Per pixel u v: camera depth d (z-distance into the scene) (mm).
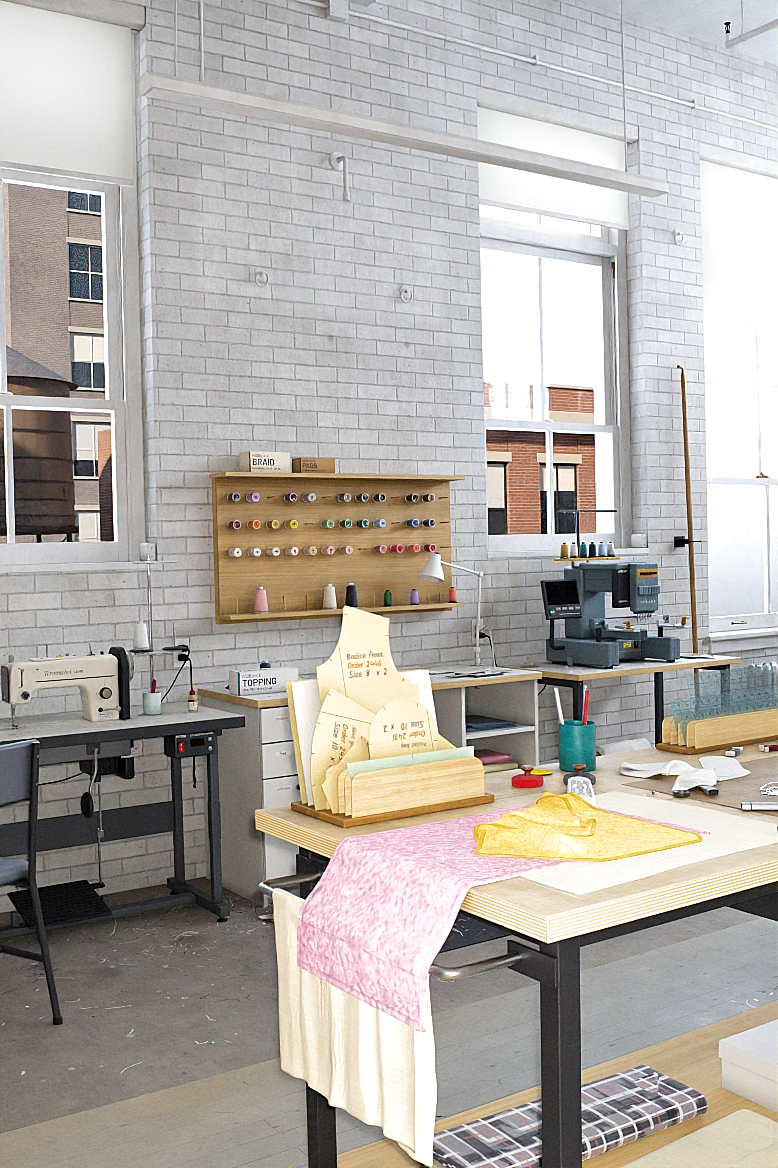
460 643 5791
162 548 4935
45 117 4683
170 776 4965
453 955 4012
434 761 2140
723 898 1769
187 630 5001
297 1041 1914
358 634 2235
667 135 6544
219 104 4103
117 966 3964
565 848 1778
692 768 2440
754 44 6748
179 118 4949
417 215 5622
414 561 5578
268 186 5184
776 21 5804
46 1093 3018
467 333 5793
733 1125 2144
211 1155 2692
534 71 6011
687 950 3996
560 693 6150
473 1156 2101
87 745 4253
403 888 1734
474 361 5818
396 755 2124
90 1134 2798
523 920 1544
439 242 5694
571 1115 1600
